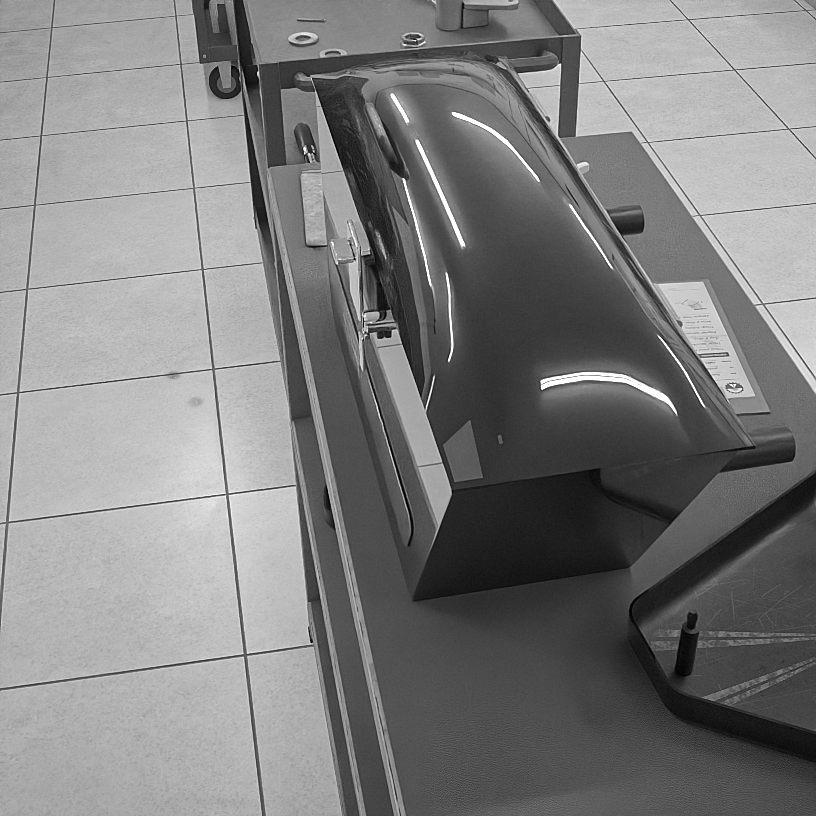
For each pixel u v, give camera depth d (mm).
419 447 945
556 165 1053
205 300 3063
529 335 873
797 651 1054
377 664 1056
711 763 973
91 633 2253
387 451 1112
